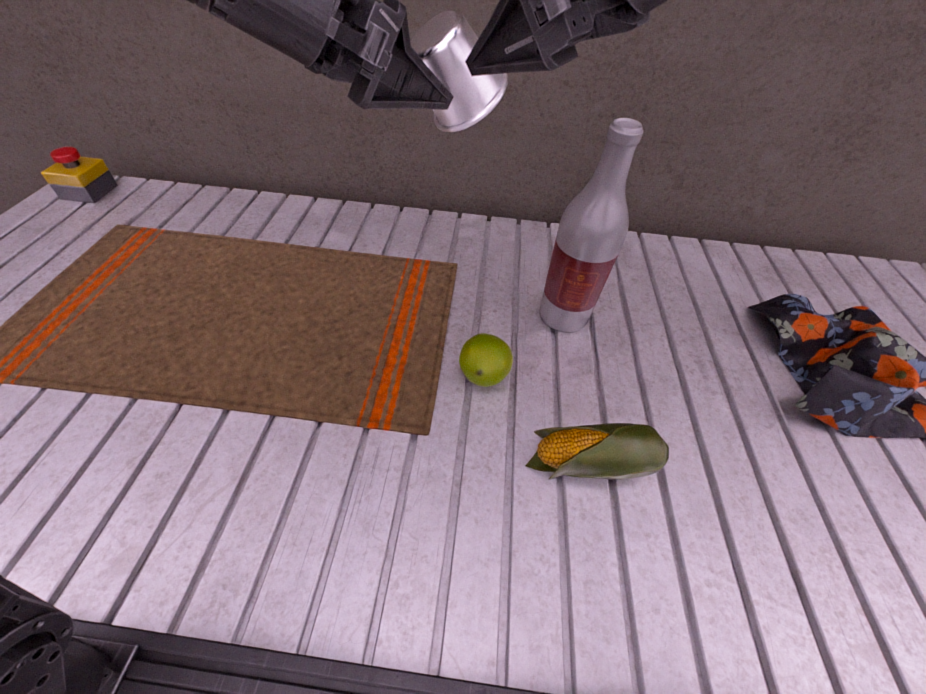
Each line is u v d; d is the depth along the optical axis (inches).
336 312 24.44
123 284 25.12
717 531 17.41
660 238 31.29
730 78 26.86
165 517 16.98
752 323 25.73
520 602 15.40
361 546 16.39
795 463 19.63
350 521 16.98
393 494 17.78
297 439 19.23
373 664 14.01
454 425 20.10
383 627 14.70
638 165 31.56
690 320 25.64
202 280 25.68
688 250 30.45
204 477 17.88
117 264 26.27
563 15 8.05
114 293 24.59
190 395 20.31
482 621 14.96
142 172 36.94
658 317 25.68
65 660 11.01
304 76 29.67
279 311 24.27
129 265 26.27
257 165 35.17
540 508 17.69
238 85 30.63
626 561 16.52
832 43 24.99
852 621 15.50
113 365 21.24
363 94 10.36
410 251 28.82
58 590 15.15
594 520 17.47
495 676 13.96
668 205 33.62
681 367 23.20
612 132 17.05
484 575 15.92
